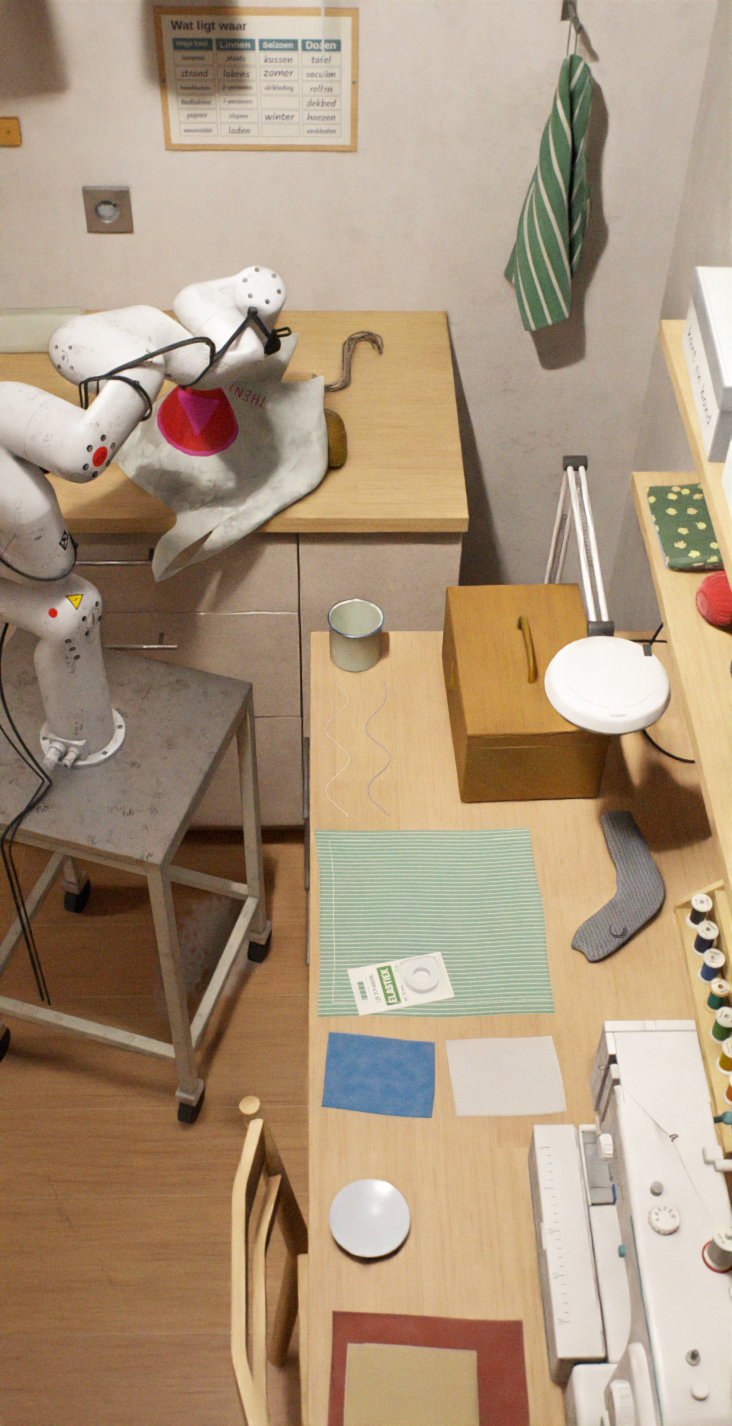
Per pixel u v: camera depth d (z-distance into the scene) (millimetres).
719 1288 1334
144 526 2304
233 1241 1603
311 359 2599
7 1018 2703
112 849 2047
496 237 2614
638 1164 1415
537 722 2013
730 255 2261
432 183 2536
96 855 2064
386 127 2461
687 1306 1323
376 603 2465
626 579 3056
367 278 2666
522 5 2322
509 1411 1541
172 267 2640
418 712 2226
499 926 1959
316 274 2658
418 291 2689
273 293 2007
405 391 2539
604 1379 1485
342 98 2416
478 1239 1668
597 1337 1513
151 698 2246
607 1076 1505
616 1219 1600
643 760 2169
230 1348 2308
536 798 2106
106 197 2527
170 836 2064
